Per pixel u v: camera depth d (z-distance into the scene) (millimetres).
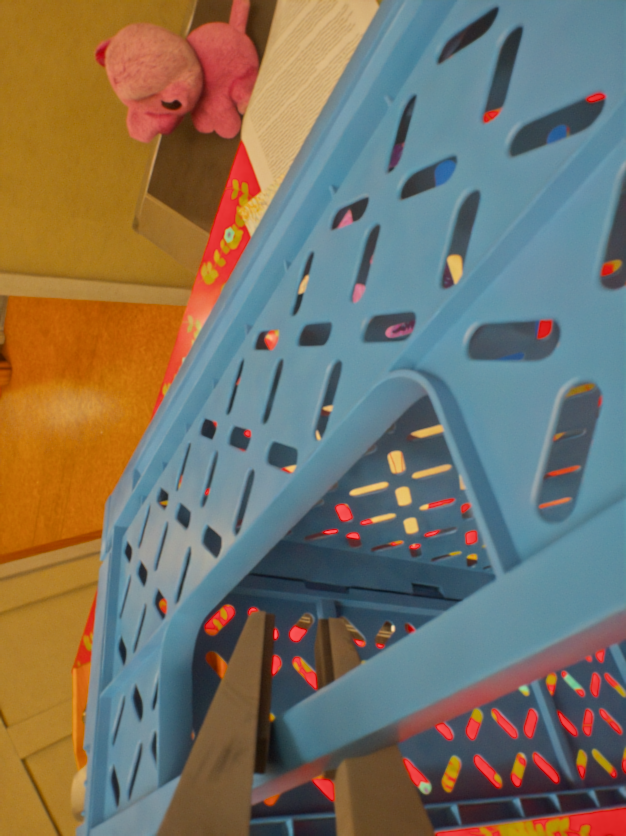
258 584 251
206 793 73
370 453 230
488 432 70
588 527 52
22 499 3242
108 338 2486
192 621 144
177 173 1120
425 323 80
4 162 1144
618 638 54
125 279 1491
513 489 65
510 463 66
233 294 164
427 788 586
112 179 1313
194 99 892
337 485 254
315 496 109
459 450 69
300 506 111
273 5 923
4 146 1127
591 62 69
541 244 70
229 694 91
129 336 2377
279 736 88
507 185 78
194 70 863
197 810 70
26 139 1146
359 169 118
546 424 63
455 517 279
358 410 92
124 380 2432
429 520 278
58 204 1265
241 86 918
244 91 923
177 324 2159
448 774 568
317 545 282
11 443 3271
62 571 1948
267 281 147
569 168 65
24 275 1294
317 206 133
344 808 77
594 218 64
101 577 217
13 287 1292
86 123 1205
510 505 65
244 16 914
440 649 64
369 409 92
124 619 192
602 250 62
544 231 70
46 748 1474
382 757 82
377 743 76
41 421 2989
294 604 261
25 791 1361
